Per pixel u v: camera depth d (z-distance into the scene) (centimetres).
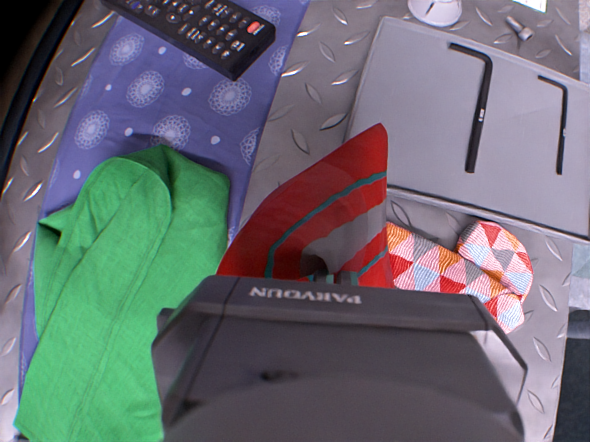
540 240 36.2
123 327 23.6
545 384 35.6
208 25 25.8
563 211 36.6
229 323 11.1
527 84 36.3
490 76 34.5
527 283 34.7
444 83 33.8
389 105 32.3
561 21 38.8
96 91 24.5
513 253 34.9
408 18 33.6
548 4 38.5
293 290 13.2
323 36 31.1
